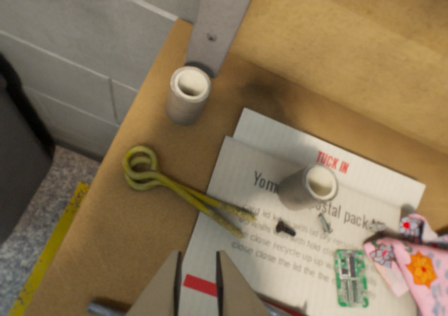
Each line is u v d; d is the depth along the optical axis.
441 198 0.365
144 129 0.299
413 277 0.292
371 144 0.364
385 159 0.363
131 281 0.255
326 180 0.280
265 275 0.282
